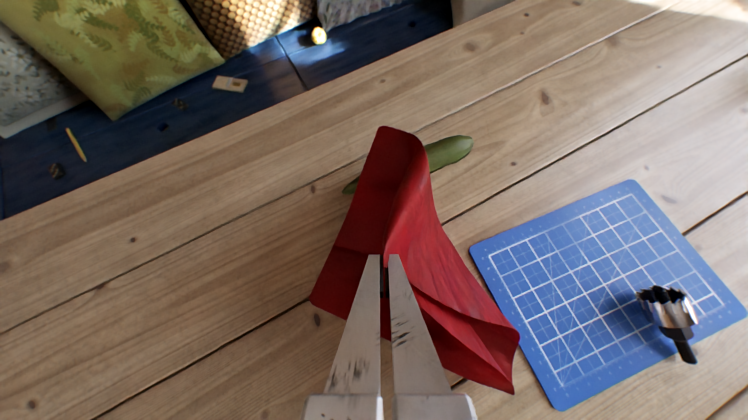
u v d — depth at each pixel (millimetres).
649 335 256
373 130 348
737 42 385
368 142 342
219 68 792
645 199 304
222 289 283
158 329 270
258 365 257
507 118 350
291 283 283
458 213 307
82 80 635
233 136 349
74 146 707
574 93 361
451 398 73
